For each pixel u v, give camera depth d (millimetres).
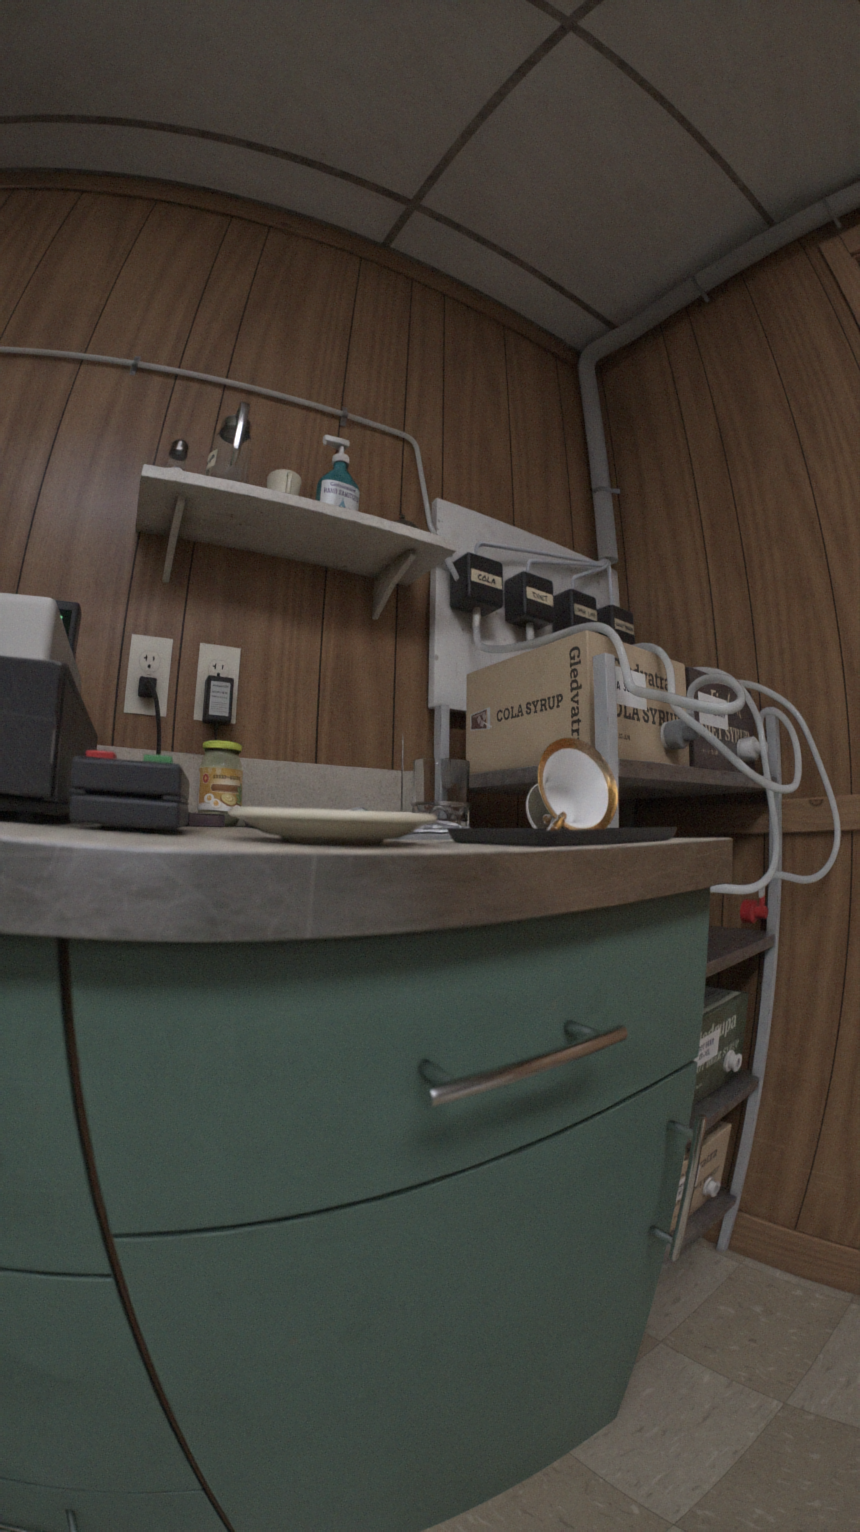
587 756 577
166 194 805
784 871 948
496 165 860
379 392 1088
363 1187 289
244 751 891
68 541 743
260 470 936
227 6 384
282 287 975
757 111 538
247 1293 237
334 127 748
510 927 364
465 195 954
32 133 500
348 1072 295
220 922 245
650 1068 440
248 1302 236
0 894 189
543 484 1328
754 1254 784
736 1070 878
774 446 971
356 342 1067
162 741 819
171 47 442
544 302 1292
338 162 847
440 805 806
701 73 500
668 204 881
